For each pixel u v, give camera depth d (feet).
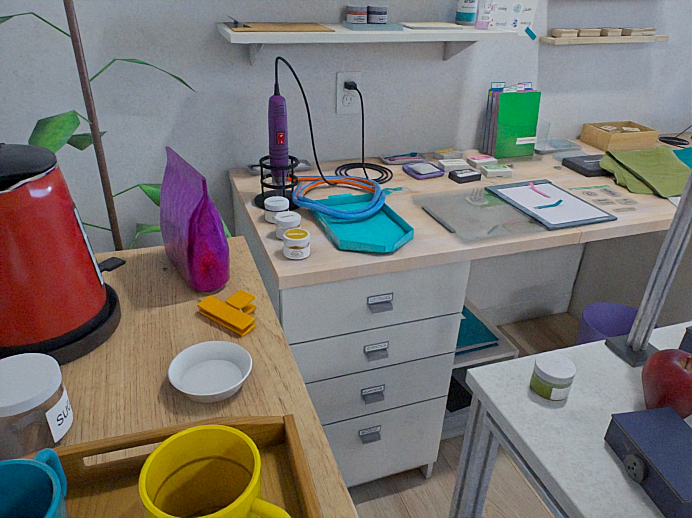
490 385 2.477
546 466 2.091
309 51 4.631
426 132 5.399
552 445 2.183
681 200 2.330
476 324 5.331
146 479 1.214
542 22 5.254
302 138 4.985
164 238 2.629
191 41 4.285
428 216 4.103
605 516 1.913
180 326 2.251
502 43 5.215
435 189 4.596
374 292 3.619
